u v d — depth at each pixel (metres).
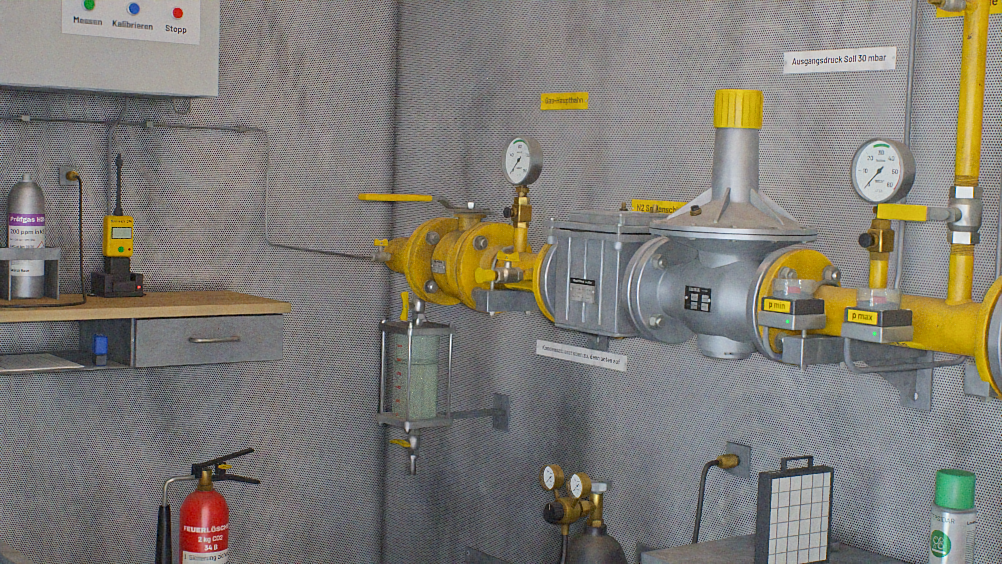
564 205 3.179
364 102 3.660
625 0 3.012
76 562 3.310
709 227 2.324
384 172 3.712
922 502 2.442
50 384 3.241
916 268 2.444
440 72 3.549
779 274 2.281
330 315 3.652
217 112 3.426
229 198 3.462
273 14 3.491
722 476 2.811
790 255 2.298
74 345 3.266
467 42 3.458
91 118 3.247
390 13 3.684
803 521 2.400
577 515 2.742
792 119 2.656
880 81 2.498
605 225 2.563
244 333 3.175
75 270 3.253
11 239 3.085
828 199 2.592
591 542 2.768
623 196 3.026
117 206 3.229
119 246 3.223
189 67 3.141
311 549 3.674
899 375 2.414
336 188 3.632
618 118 3.034
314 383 3.640
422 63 3.611
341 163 3.635
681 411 2.898
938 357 2.412
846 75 2.556
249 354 3.186
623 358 3.032
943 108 2.397
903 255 2.465
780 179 2.681
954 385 2.388
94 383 3.301
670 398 2.923
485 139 3.406
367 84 3.661
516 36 3.306
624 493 3.038
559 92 3.187
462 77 3.476
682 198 2.887
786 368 2.677
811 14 2.617
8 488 3.204
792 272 2.273
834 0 2.575
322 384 3.654
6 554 2.030
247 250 3.501
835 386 2.586
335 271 3.650
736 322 2.374
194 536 3.296
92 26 3.005
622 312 2.568
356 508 3.744
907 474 2.465
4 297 3.072
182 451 3.443
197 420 3.459
